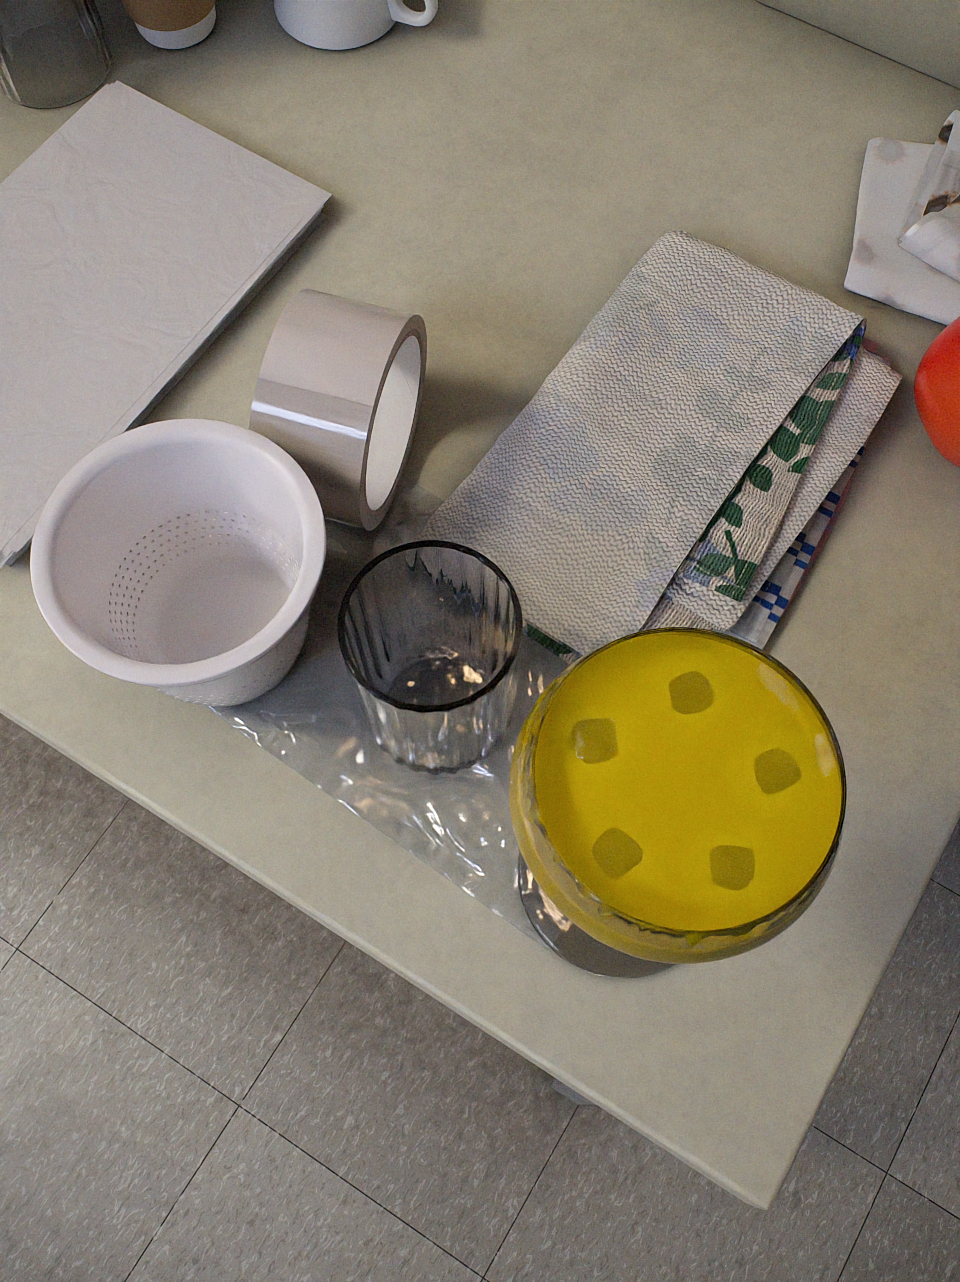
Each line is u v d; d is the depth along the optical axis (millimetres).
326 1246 1203
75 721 509
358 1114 1249
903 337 581
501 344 580
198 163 606
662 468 526
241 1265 1197
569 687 354
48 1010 1288
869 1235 1207
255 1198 1220
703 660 357
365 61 647
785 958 473
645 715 351
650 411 537
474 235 604
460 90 640
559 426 530
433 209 610
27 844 1354
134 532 489
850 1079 1262
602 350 541
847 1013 465
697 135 628
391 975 1301
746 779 344
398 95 638
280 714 510
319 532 442
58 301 574
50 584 435
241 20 659
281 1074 1264
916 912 1326
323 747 504
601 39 653
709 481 524
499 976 470
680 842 337
